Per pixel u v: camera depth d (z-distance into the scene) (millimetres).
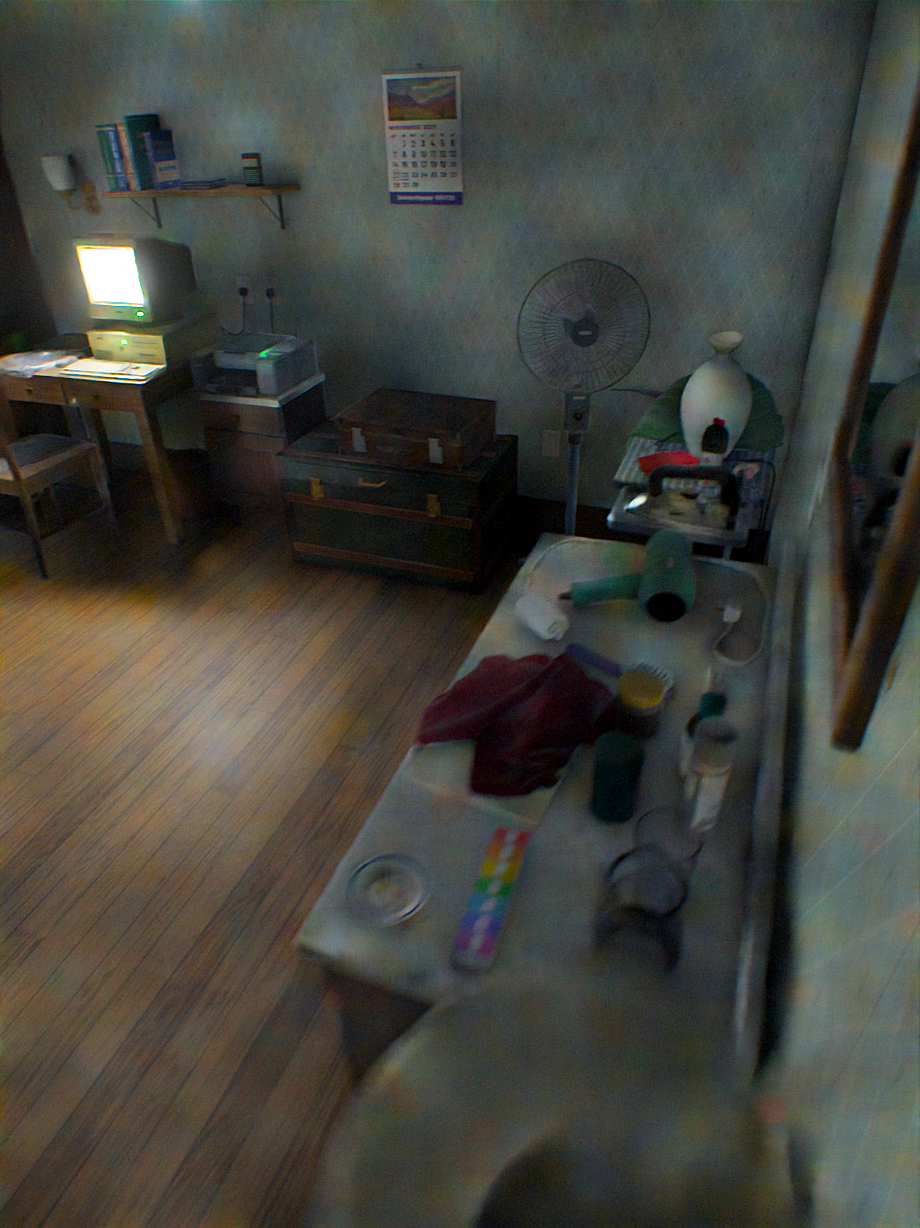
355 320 3316
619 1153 261
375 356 3373
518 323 2516
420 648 2833
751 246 2628
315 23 2741
